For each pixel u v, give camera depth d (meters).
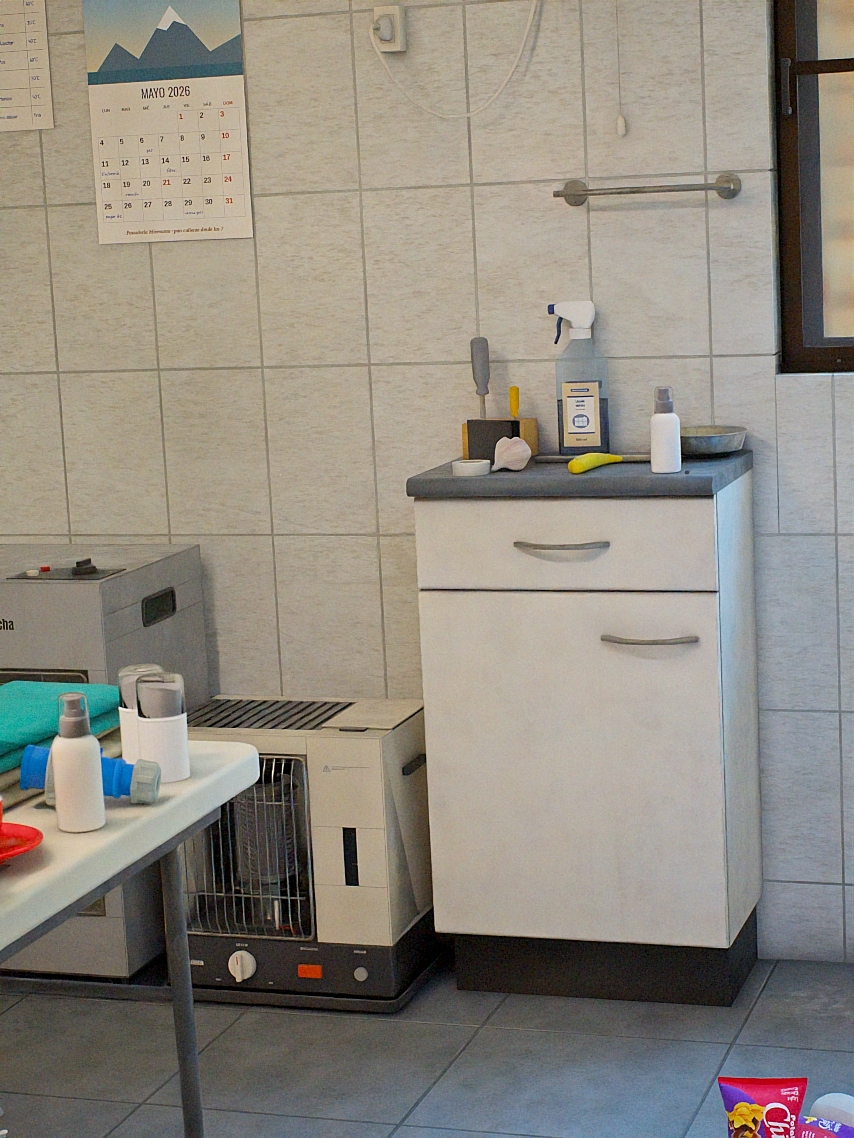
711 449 3.832
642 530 3.698
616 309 3.981
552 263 4.002
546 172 3.978
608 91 3.923
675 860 3.772
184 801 2.438
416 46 4.012
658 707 3.738
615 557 3.719
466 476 3.777
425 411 4.117
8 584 3.914
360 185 4.086
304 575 4.241
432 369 4.100
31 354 4.336
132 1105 3.563
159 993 2.631
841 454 3.904
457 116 3.940
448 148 4.025
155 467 4.297
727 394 3.946
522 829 3.845
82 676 3.892
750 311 3.911
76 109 4.227
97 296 4.275
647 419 3.996
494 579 3.788
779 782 4.031
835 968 4.024
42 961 4.016
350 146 4.078
